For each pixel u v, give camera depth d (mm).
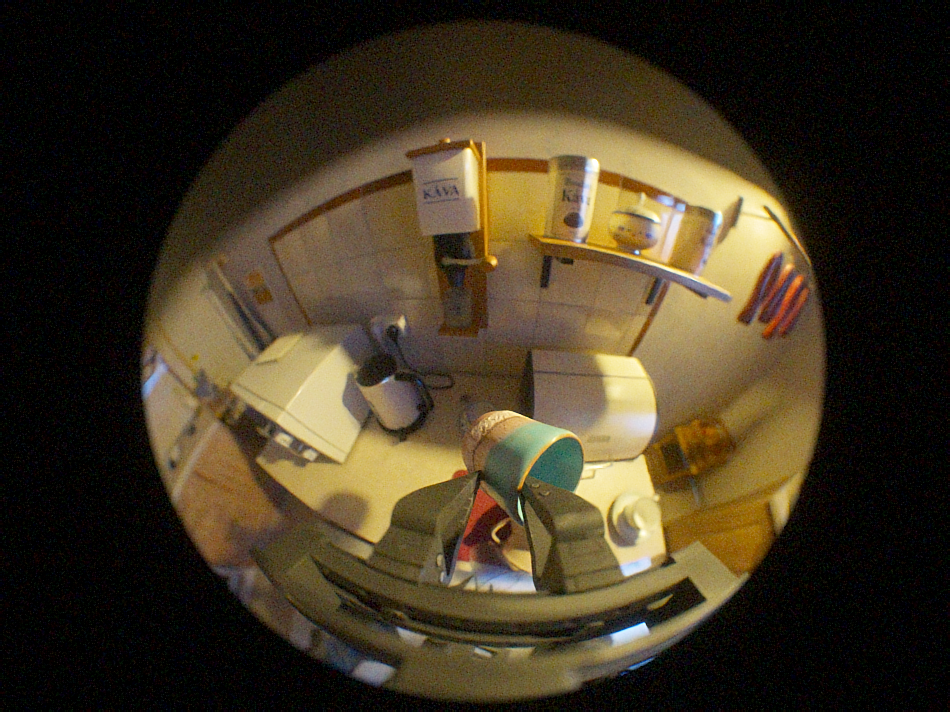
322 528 291
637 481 343
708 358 452
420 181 206
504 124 184
